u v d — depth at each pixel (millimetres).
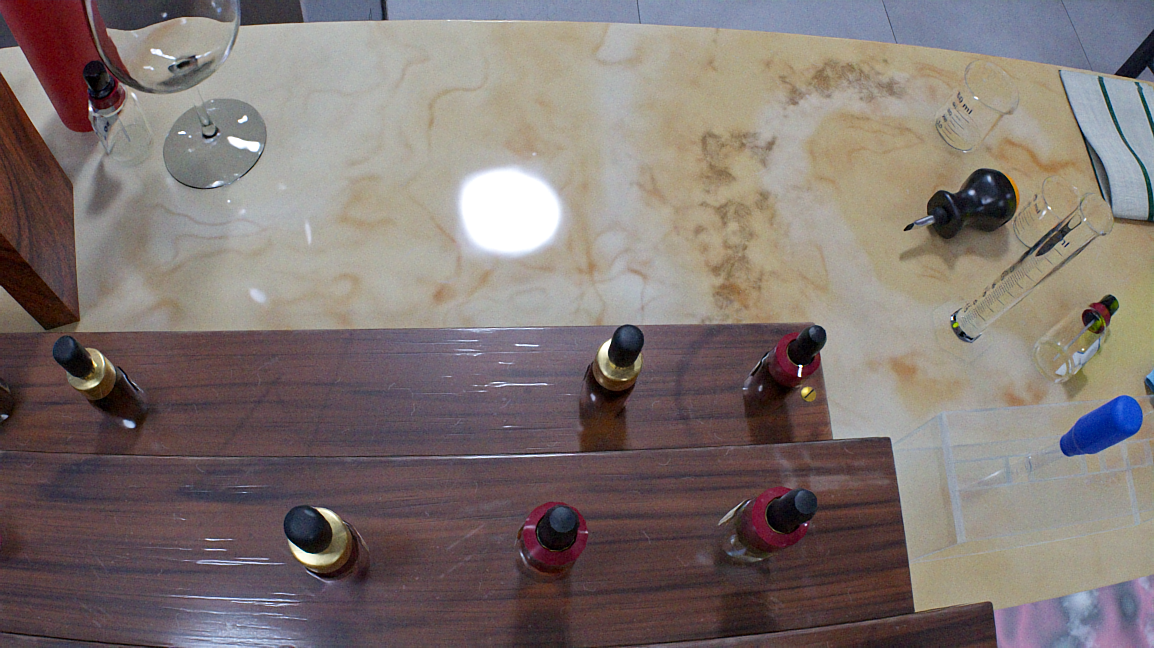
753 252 564
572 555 319
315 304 514
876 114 624
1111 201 626
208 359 462
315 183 545
